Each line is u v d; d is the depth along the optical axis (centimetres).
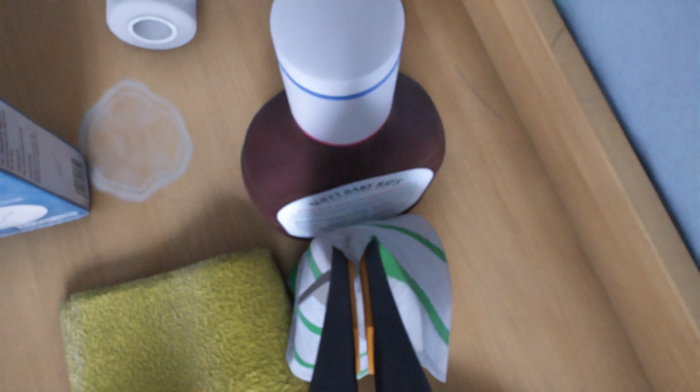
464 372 35.7
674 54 27.3
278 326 34.5
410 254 22.3
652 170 32.3
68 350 35.3
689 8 25.4
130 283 36.1
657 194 32.6
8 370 35.8
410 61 41.5
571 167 35.2
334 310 10.6
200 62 41.6
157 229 38.2
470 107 40.5
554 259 37.6
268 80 41.2
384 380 8.9
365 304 10.9
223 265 34.7
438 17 42.5
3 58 41.8
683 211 30.9
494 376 35.6
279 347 34.1
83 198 37.5
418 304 15.9
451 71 41.3
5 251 37.9
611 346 36.1
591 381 35.5
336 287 11.3
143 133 40.1
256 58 41.7
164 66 41.5
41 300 37.0
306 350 25.5
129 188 39.0
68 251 37.9
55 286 37.2
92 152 39.8
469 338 36.2
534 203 38.6
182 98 40.8
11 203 32.7
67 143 37.1
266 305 34.6
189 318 34.5
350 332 10.0
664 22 27.2
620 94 32.6
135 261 37.7
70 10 42.8
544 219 38.3
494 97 40.7
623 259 33.0
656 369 33.9
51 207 35.0
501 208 38.5
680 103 28.1
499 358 35.9
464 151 39.6
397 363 9.2
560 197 38.3
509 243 37.9
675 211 31.6
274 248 37.9
